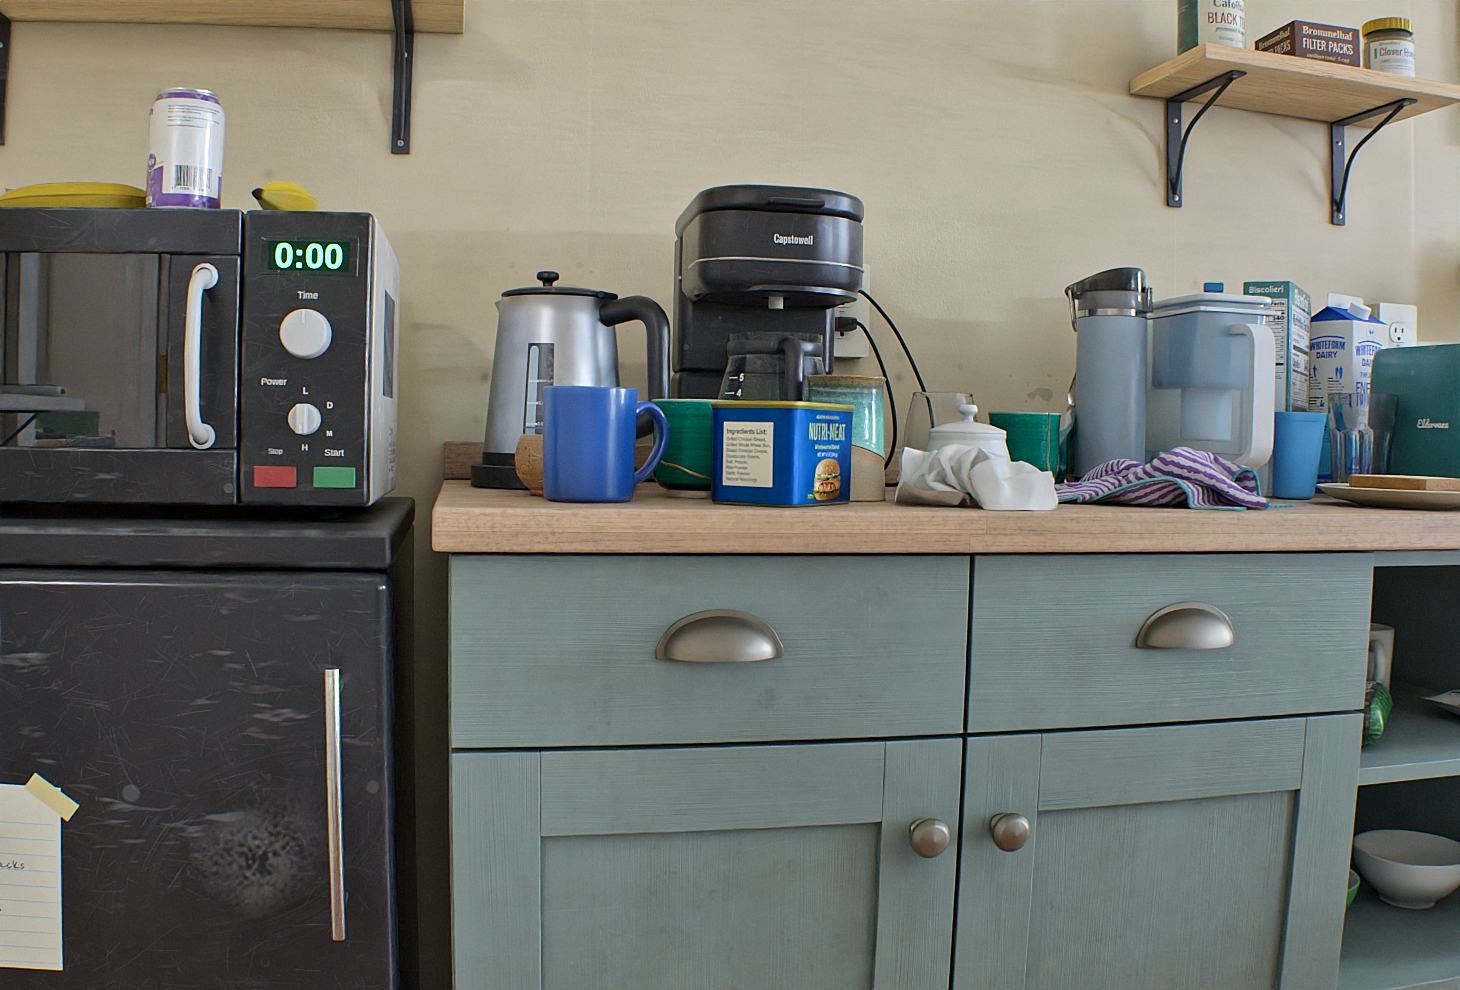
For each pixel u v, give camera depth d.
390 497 1.414
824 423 1.060
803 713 1.028
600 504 1.022
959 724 1.056
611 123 1.506
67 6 1.316
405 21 1.400
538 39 1.484
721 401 1.049
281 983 0.947
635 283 1.522
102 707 0.911
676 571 1.002
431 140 1.465
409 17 1.386
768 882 1.038
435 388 1.482
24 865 0.903
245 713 0.933
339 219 1.001
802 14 1.546
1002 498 1.052
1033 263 1.623
